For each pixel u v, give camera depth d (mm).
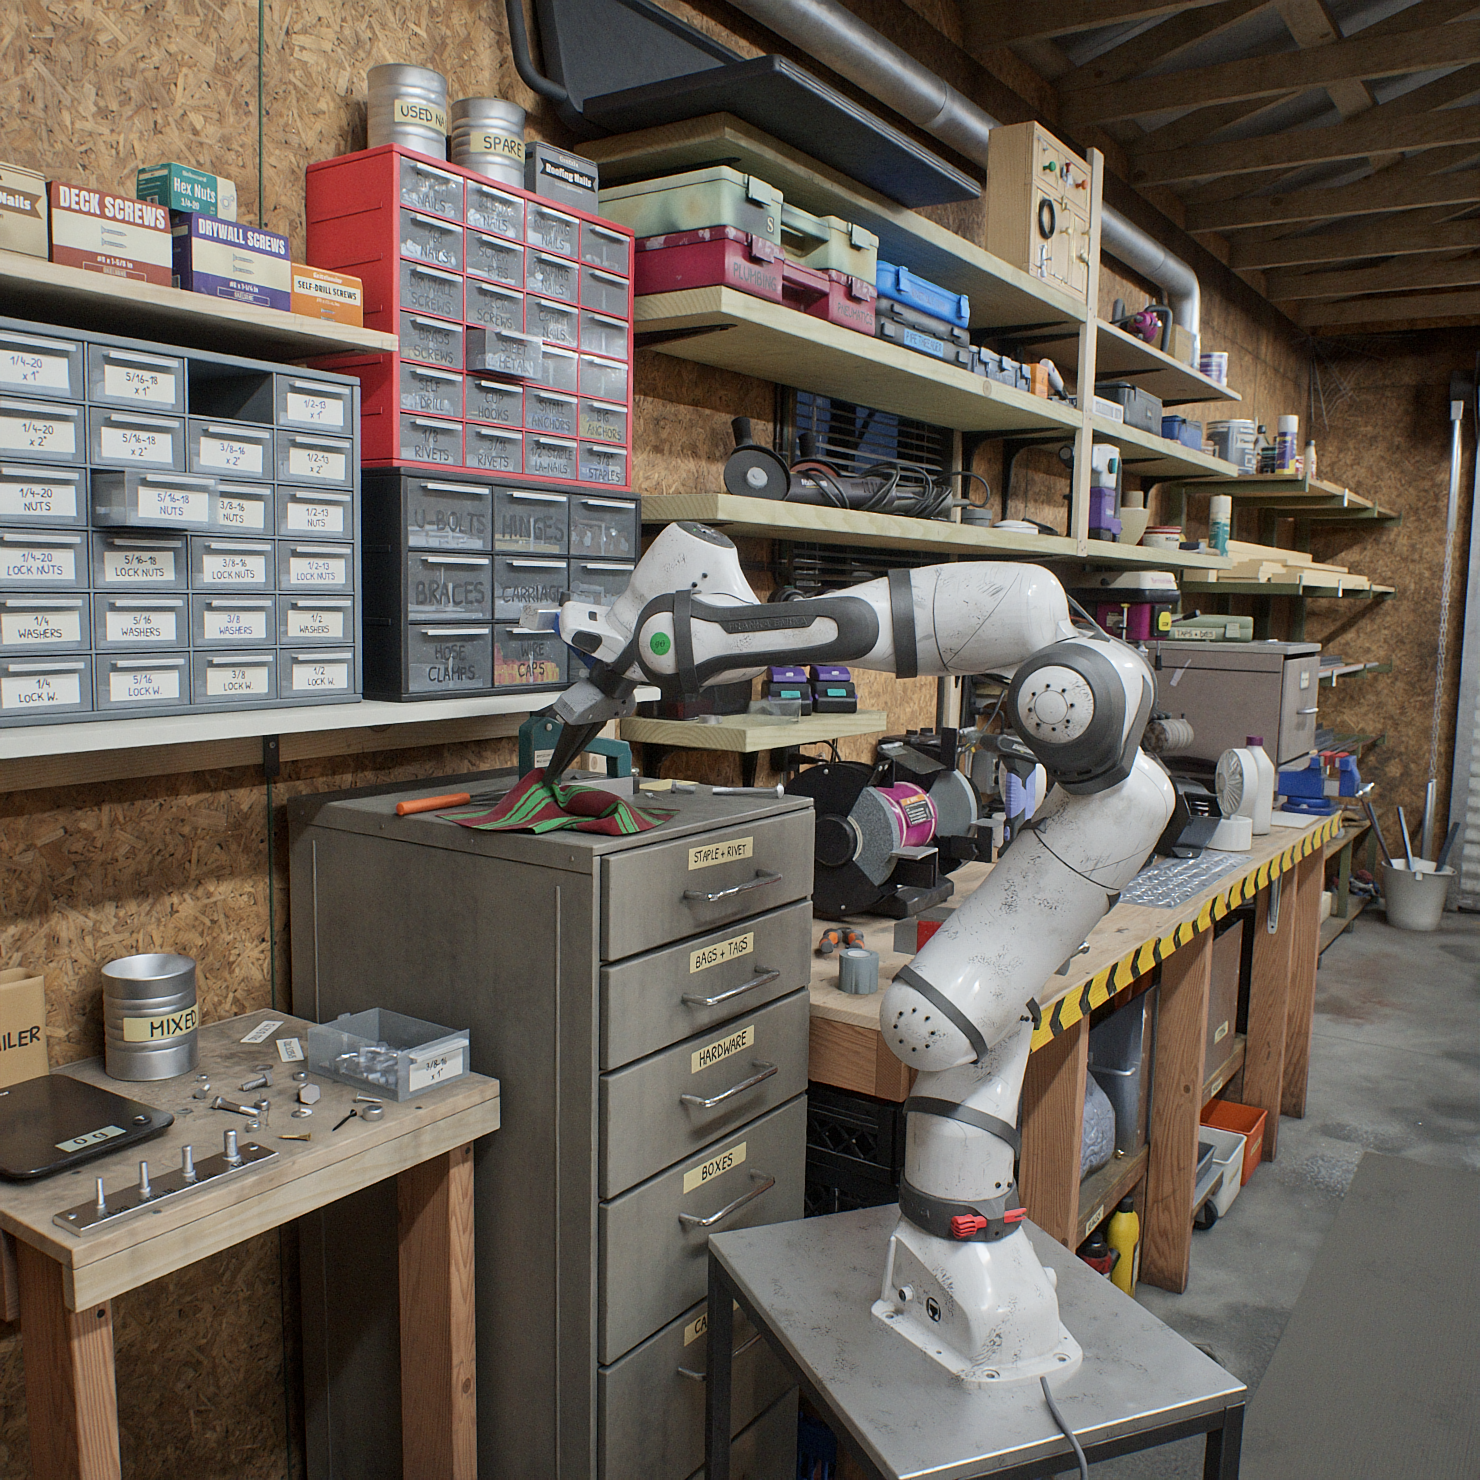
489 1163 1530
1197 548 4151
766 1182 1653
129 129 1473
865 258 2220
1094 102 3569
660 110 1887
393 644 1618
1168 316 3730
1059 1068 2058
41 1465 1174
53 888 1476
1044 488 3756
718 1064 1608
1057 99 3624
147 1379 1620
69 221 1280
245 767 1673
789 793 2245
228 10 1559
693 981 1550
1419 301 5848
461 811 1598
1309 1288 2730
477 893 1503
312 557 1627
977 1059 1283
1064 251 2958
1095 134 3875
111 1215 1128
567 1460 1501
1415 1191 3194
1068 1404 1213
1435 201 4190
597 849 1406
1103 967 2005
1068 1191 2066
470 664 1763
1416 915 5793
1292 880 3280
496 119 1755
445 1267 1500
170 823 1592
